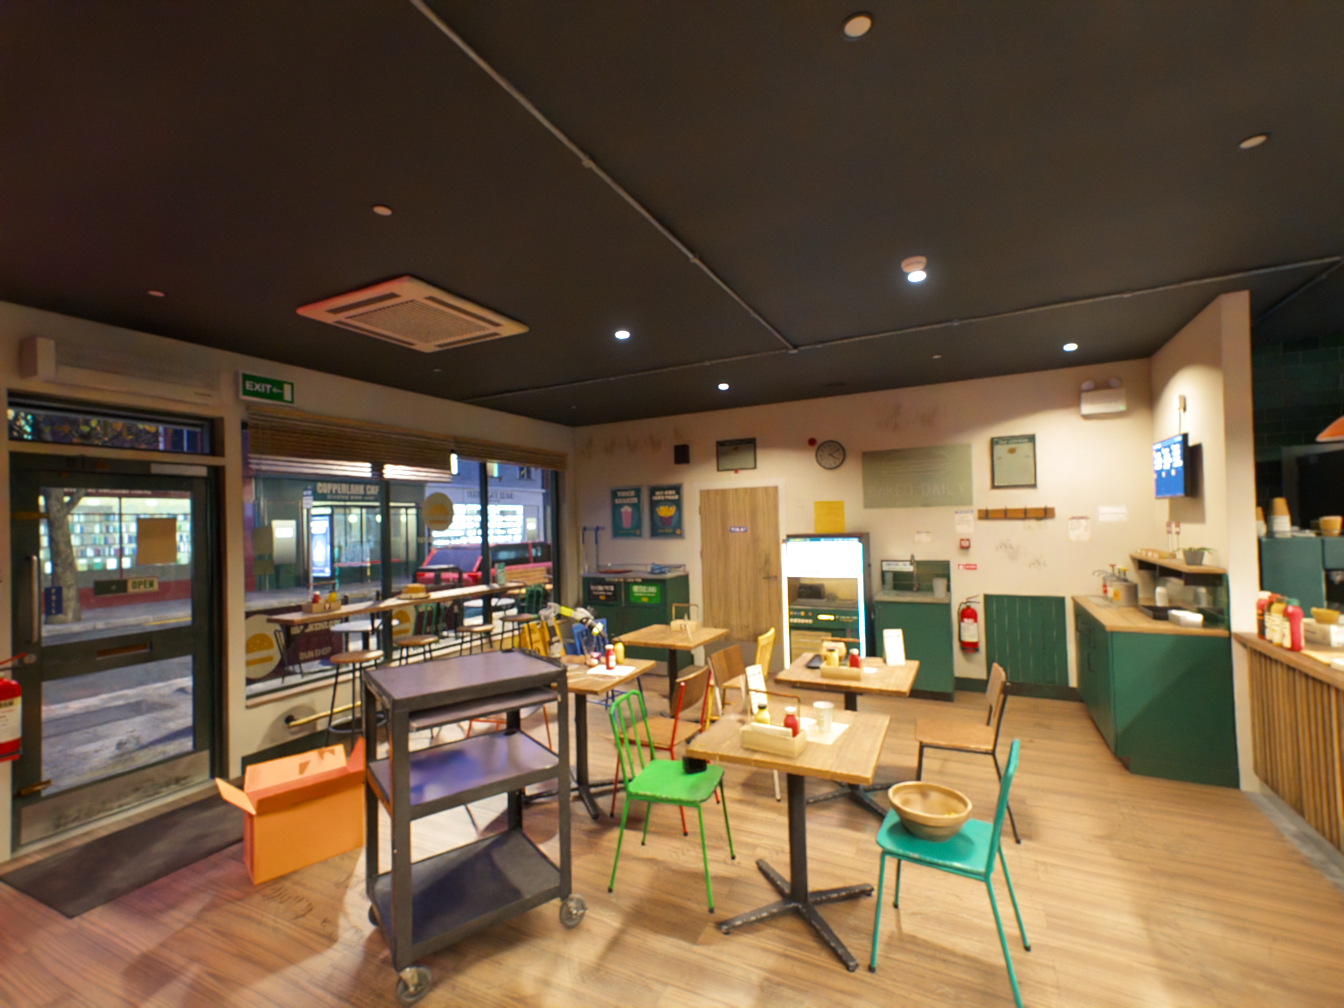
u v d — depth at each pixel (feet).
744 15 4.989
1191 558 12.608
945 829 7.120
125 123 6.161
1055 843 9.970
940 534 18.903
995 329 13.551
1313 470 14.590
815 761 7.310
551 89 5.751
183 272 9.580
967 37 5.304
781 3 4.889
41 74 5.530
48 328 11.148
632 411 22.037
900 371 17.150
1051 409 17.580
